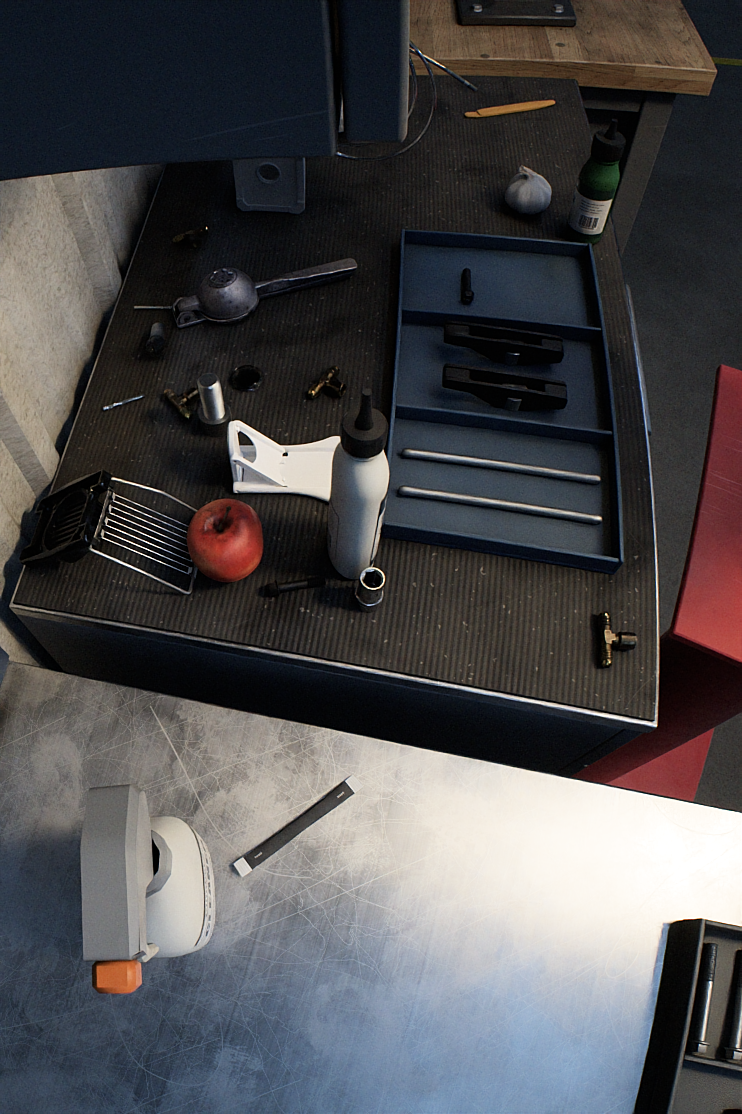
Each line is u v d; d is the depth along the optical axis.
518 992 0.384
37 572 0.655
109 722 0.574
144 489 0.647
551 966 0.381
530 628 0.469
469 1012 0.392
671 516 1.187
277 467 0.594
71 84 0.176
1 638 0.690
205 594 0.585
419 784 0.464
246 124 0.170
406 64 0.138
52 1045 0.488
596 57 0.647
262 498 0.598
